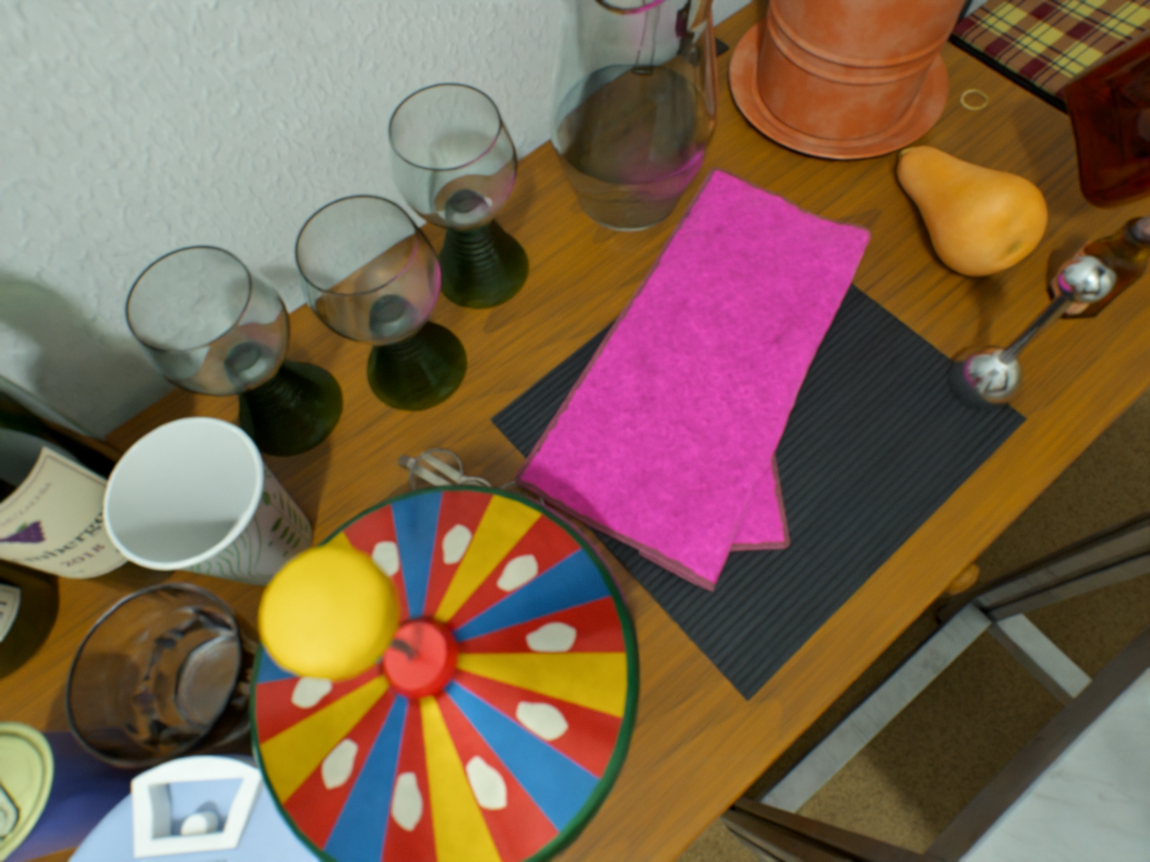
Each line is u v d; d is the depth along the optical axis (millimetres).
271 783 325
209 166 450
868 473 481
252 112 444
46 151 384
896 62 520
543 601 333
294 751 320
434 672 291
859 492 476
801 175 586
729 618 448
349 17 442
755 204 565
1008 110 603
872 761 1061
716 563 452
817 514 471
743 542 464
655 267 550
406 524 359
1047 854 398
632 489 476
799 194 579
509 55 547
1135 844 400
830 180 583
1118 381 504
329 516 489
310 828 315
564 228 576
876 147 578
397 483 496
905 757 1062
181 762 351
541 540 355
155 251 466
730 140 604
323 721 315
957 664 1109
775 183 584
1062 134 590
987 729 1072
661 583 458
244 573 425
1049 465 482
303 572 197
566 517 482
